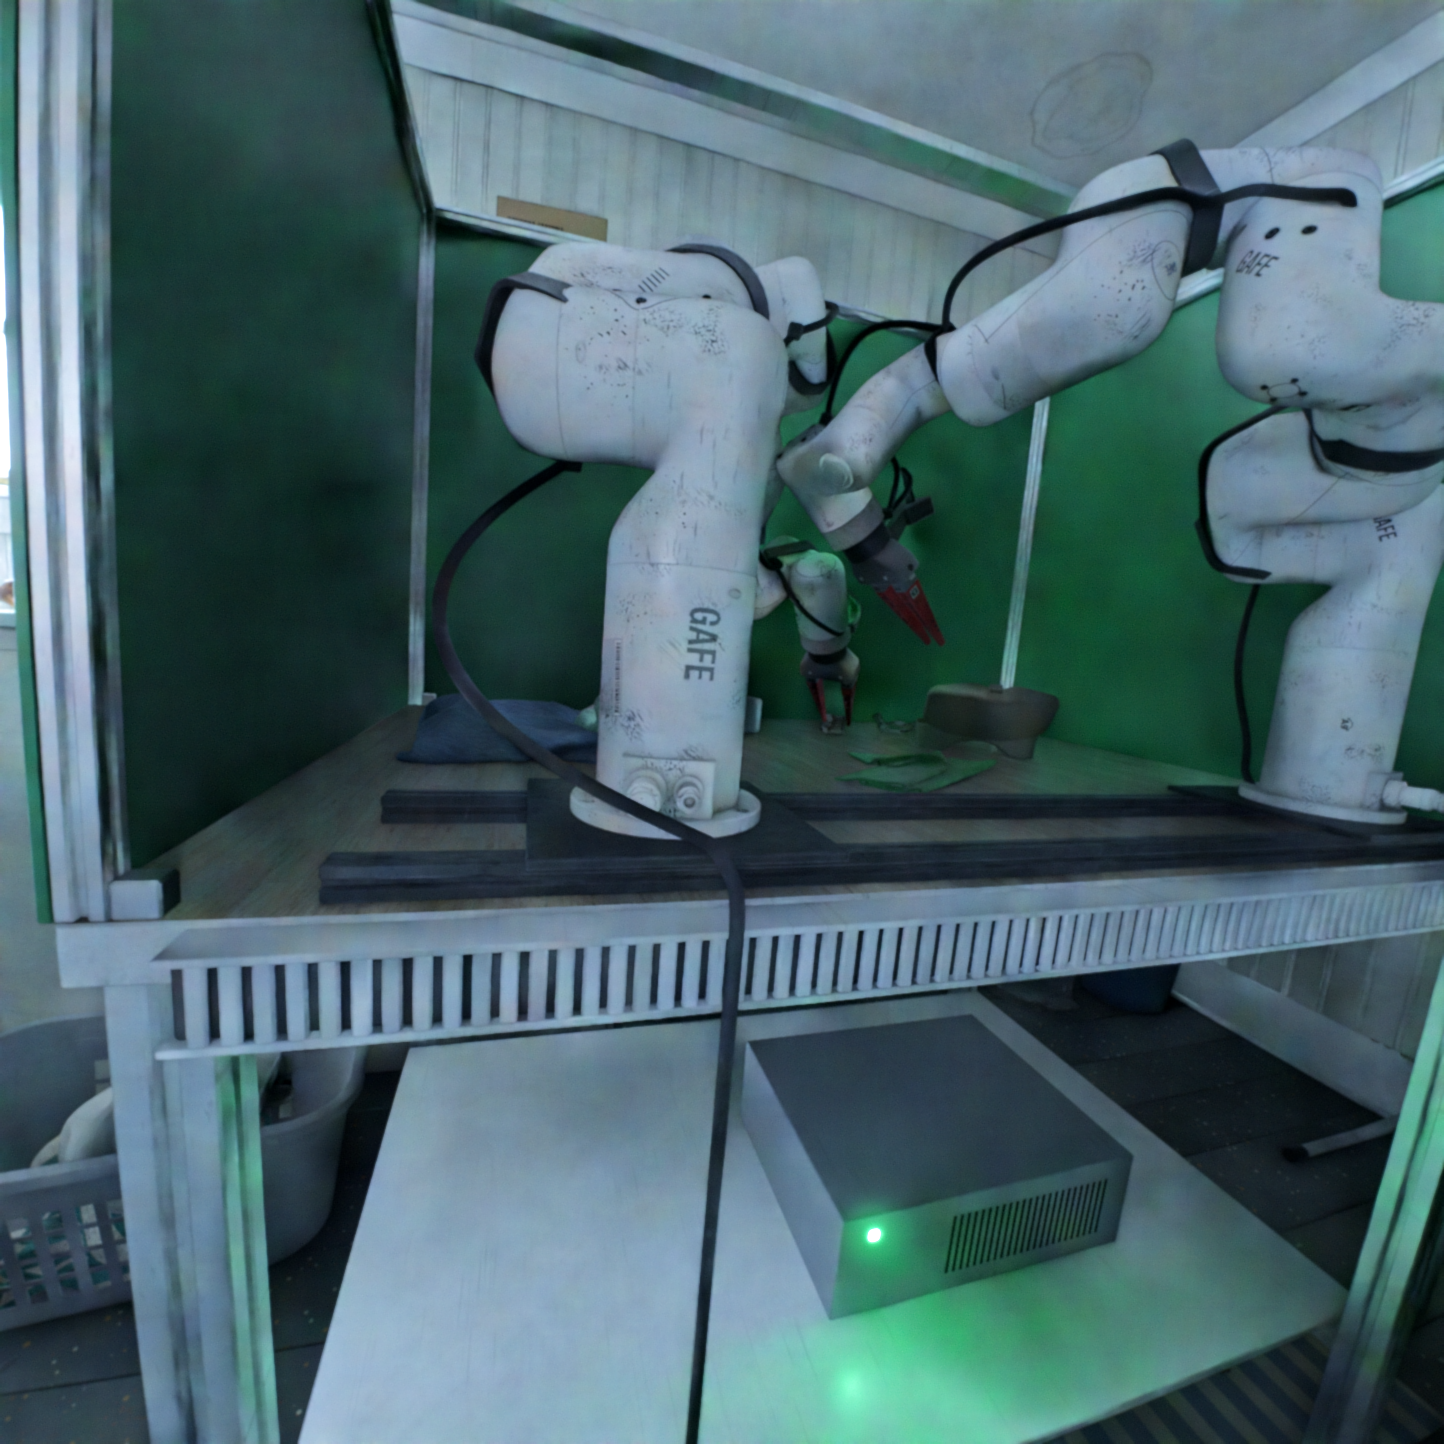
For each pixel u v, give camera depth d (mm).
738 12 1505
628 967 304
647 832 356
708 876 353
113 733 265
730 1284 719
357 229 633
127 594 300
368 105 641
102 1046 1033
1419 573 527
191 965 247
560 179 1774
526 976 291
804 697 1254
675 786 358
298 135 470
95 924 263
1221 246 447
